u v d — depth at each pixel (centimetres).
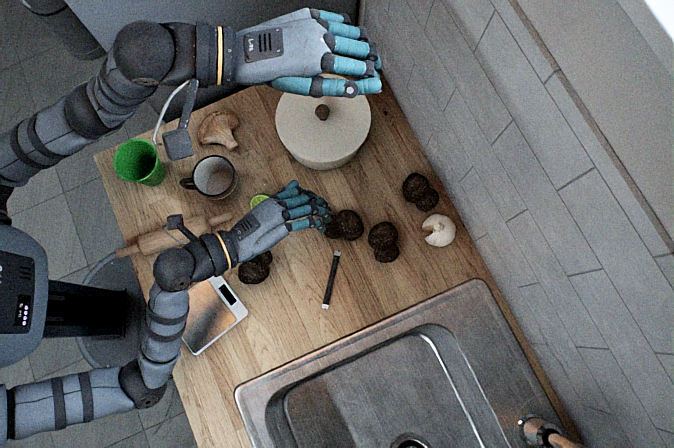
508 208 80.3
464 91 77.4
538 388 95.4
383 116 111.0
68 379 85.4
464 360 98.8
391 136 109.7
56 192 210.7
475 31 66.7
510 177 75.1
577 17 49.1
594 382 77.6
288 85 54.3
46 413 81.2
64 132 77.2
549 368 92.9
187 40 53.6
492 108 71.3
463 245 103.1
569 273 70.5
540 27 55.1
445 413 111.6
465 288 100.7
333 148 100.7
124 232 109.6
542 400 94.9
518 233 80.8
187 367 101.9
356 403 113.6
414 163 107.9
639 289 56.7
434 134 97.8
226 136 110.3
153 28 52.7
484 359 97.5
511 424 94.5
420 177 102.3
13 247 88.2
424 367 114.2
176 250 77.9
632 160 50.3
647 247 52.4
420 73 91.3
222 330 101.2
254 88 115.0
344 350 100.0
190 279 77.2
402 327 100.1
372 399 113.5
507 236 85.4
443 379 113.3
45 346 196.2
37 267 94.2
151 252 105.2
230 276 105.5
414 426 111.5
